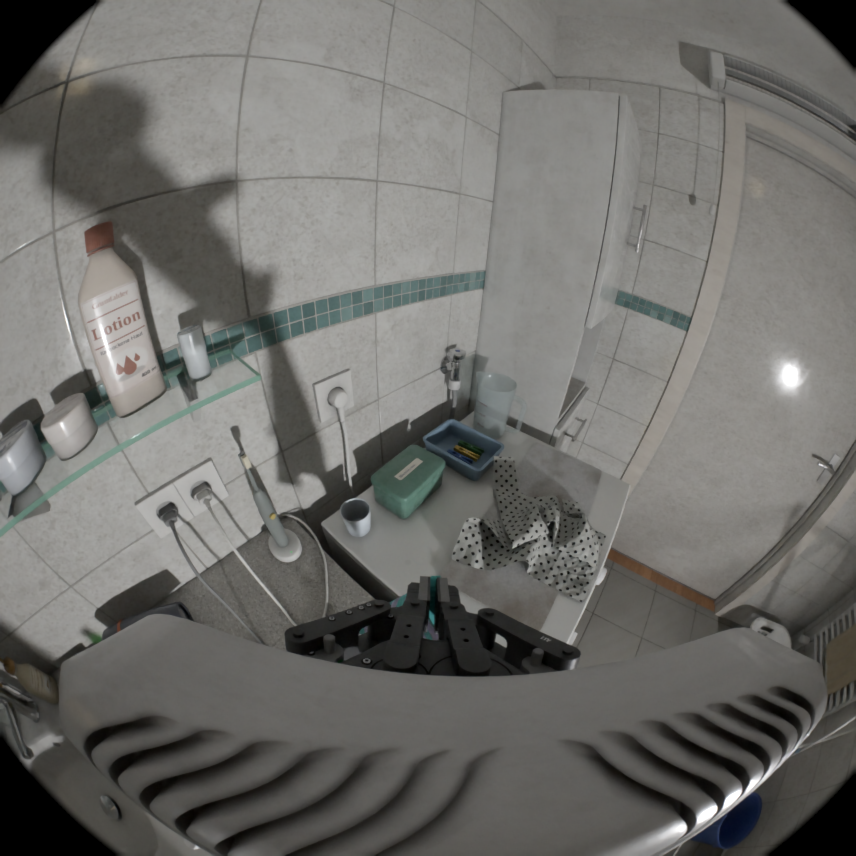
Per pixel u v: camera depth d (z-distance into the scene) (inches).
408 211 20.66
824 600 21.33
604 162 19.25
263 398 18.20
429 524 24.85
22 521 4.07
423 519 25.23
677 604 45.99
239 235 12.46
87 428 7.21
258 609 16.55
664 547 50.20
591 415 47.61
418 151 18.13
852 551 16.95
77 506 8.69
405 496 23.39
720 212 22.13
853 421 17.75
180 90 4.97
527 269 29.46
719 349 32.43
